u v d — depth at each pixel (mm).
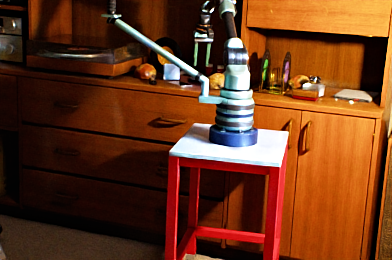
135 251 3000
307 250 2767
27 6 3165
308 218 2736
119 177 3012
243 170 2231
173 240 2337
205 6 2759
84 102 2995
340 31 2632
